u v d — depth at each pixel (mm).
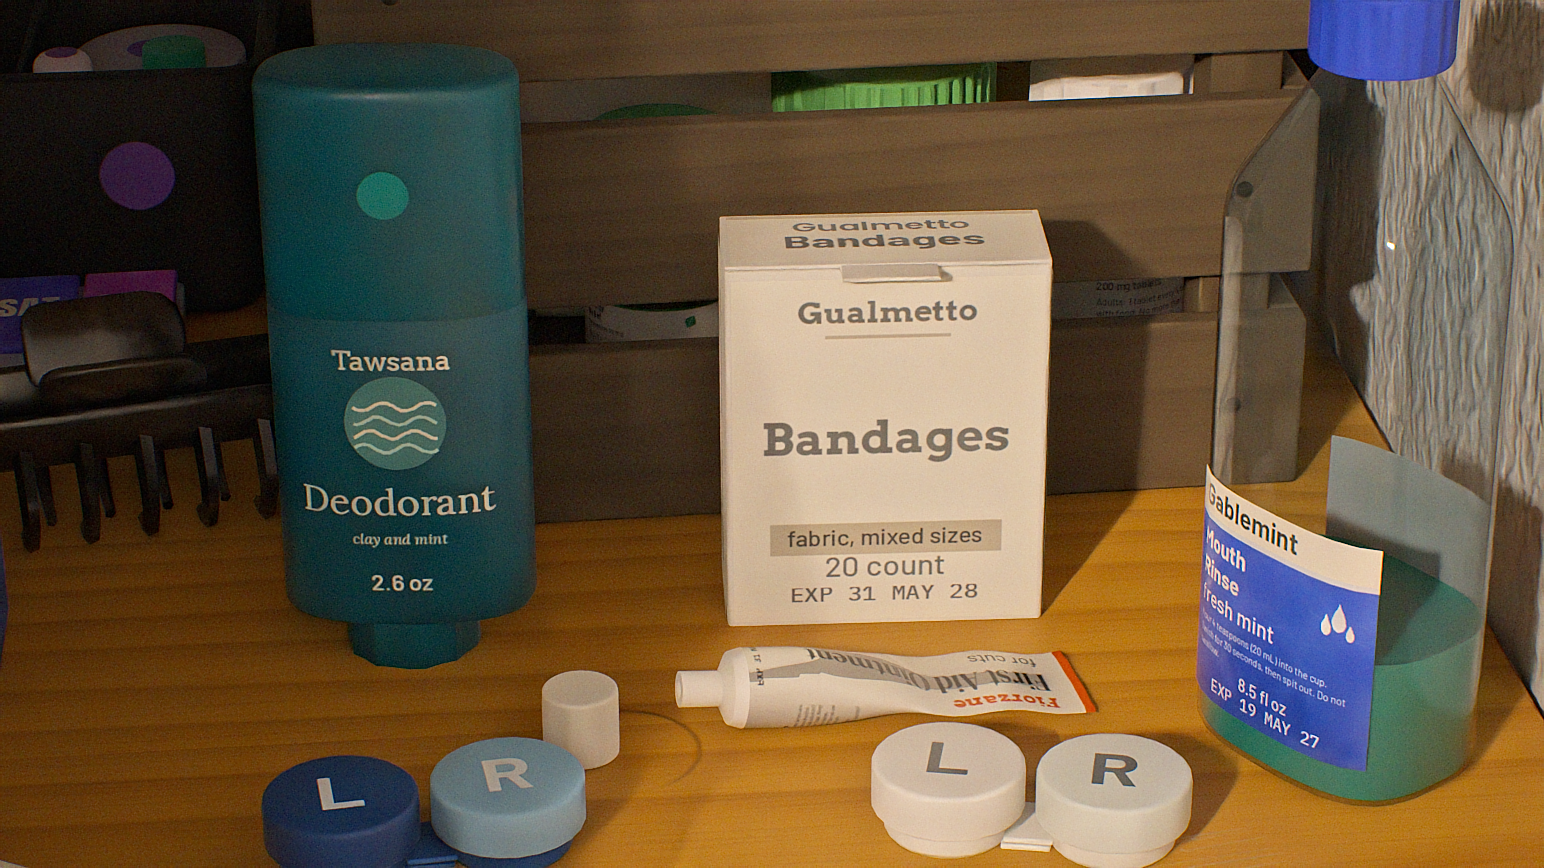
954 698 834
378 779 779
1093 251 906
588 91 977
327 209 806
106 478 931
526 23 863
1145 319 920
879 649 863
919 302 839
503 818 767
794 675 822
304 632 871
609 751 816
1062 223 902
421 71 803
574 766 784
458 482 835
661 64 872
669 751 822
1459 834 790
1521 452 850
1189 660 858
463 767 783
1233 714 813
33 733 830
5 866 773
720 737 827
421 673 854
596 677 819
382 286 813
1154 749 790
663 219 889
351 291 814
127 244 1021
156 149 1007
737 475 855
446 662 858
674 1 865
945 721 833
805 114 886
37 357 910
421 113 796
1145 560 903
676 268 895
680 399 910
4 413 911
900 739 794
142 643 867
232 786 809
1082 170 896
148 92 999
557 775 780
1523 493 850
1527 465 846
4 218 1014
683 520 923
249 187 1019
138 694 845
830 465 856
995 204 897
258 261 1032
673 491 921
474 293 816
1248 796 804
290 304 819
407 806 770
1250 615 799
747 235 849
